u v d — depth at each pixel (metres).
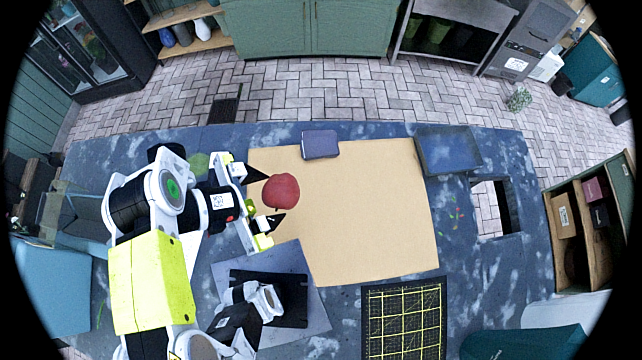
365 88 1.836
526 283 0.443
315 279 0.482
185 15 1.581
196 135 0.627
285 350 0.415
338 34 1.655
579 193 0.988
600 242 0.820
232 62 1.984
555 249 1.150
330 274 0.486
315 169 0.583
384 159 0.593
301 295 0.452
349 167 0.585
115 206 0.156
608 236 0.838
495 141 0.619
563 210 1.151
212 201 0.275
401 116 1.725
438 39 1.780
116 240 0.149
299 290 0.457
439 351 0.396
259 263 0.487
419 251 0.501
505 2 1.192
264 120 1.712
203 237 0.515
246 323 0.227
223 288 0.461
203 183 0.295
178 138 0.624
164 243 0.153
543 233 0.495
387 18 1.481
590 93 1.697
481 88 1.891
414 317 0.437
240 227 0.310
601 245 0.810
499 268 0.470
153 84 1.934
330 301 0.462
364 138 0.617
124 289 0.122
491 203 1.445
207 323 0.432
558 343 0.162
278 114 1.731
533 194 0.546
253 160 0.593
